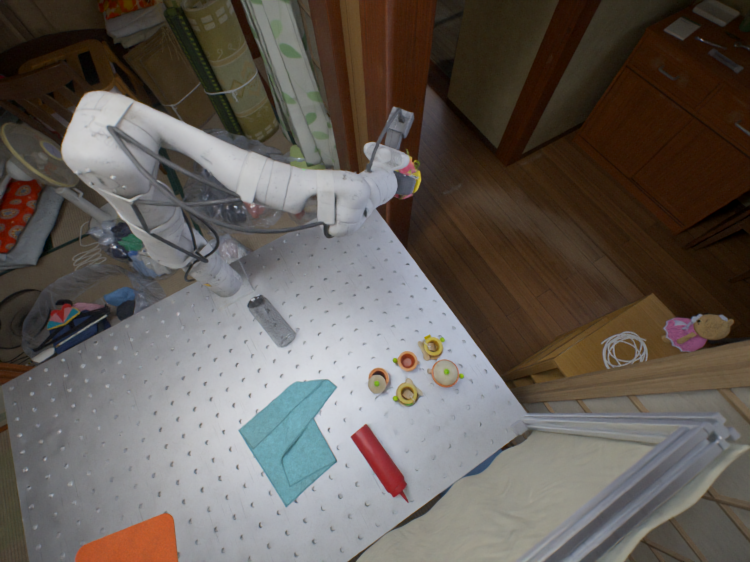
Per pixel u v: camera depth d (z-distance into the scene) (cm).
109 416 96.2
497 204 215.3
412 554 66.0
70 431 95.1
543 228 207.3
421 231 210.1
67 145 38.8
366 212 58.7
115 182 42.5
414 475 87.5
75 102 177.1
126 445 93.1
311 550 82.3
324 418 93.7
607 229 205.3
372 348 100.5
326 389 96.4
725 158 164.9
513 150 212.1
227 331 104.4
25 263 199.9
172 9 166.5
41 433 95.3
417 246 206.2
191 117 241.1
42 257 214.4
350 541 82.7
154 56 202.4
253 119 224.3
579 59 166.8
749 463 53.4
